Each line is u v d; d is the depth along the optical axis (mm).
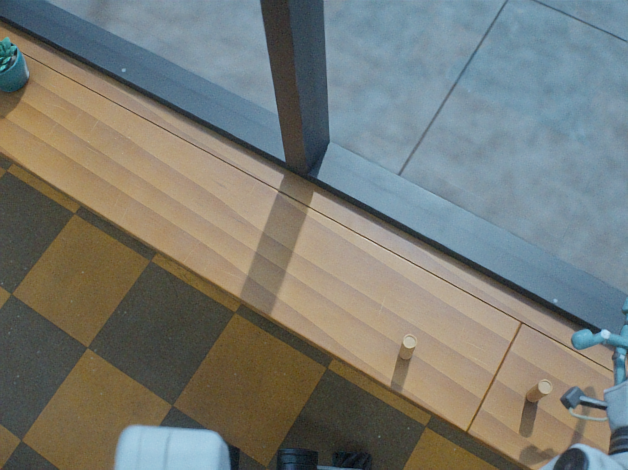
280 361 1810
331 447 1711
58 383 1806
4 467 1715
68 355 1838
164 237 1120
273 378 1792
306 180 1154
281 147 1160
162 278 1923
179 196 1151
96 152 1195
